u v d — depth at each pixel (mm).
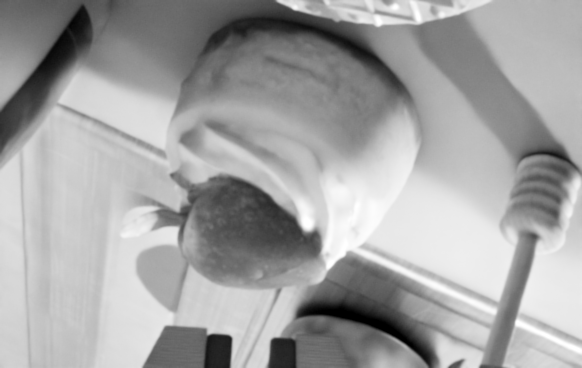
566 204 315
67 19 316
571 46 283
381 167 311
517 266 305
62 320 585
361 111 307
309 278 320
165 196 429
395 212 379
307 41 311
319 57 308
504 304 298
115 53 367
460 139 332
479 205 356
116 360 609
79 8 320
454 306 407
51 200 471
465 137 331
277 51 310
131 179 428
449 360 461
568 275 369
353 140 304
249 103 302
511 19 284
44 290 557
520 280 303
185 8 333
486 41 294
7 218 511
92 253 499
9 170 469
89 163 431
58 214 480
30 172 454
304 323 466
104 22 340
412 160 329
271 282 319
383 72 316
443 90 317
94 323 570
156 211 332
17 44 302
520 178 323
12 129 307
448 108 323
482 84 308
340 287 446
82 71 384
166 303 518
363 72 311
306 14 314
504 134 322
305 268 316
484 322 408
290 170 301
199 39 343
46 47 309
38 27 308
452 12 238
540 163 321
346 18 264
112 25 354
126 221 465
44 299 567
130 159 413
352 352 446
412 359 455
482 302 401
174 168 341
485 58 299
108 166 427
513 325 296
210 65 318
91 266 511
